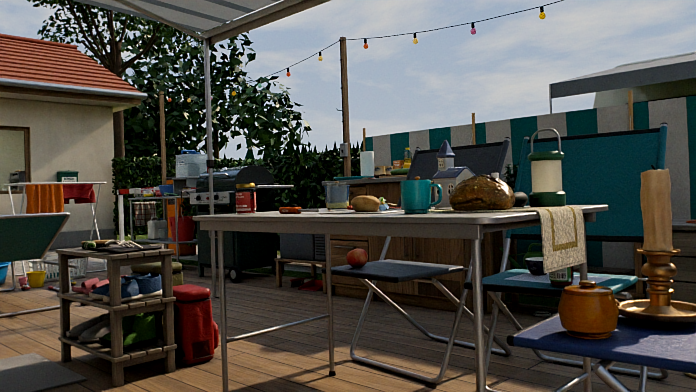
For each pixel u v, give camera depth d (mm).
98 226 10300
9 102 9339
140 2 3767
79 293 2753
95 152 10303
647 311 1324
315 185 5801
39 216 4016
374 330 3196
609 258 3631
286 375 2448
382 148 4915
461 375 2367
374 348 2825
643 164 2168
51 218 4121
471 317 2408
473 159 2663
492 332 2218
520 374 2354
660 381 2213
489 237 3539
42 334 3381
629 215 2111
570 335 1232
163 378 2465
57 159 9839
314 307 3910
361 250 2495
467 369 2444
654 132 2200
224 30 4183
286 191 6149
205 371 2544
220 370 2552
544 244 1362
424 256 3723
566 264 1444
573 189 2292
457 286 3552
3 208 9229
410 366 2514
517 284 1914
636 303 1408
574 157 2355
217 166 7029
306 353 2778
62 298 2767
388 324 3329
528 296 4039
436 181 1913
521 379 2292
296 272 5730
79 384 2423
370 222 1445
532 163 1668
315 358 2688
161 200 10490
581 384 2210
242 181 5268
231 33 4223
